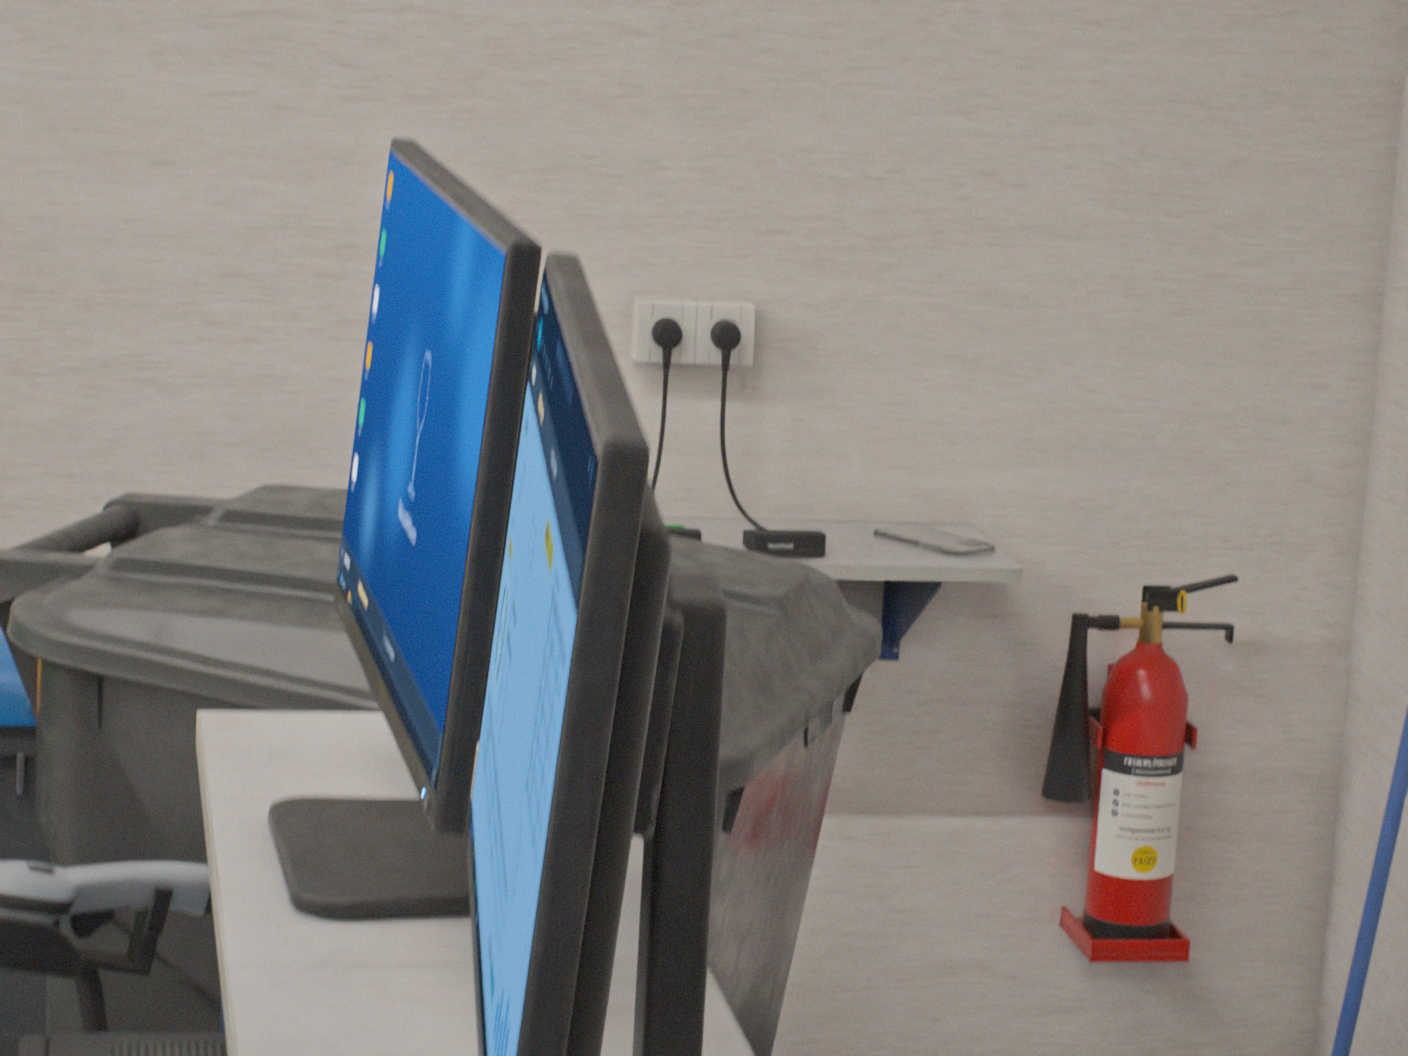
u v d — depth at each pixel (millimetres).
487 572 1858
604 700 1280
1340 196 4668
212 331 4451
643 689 1361
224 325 4452
